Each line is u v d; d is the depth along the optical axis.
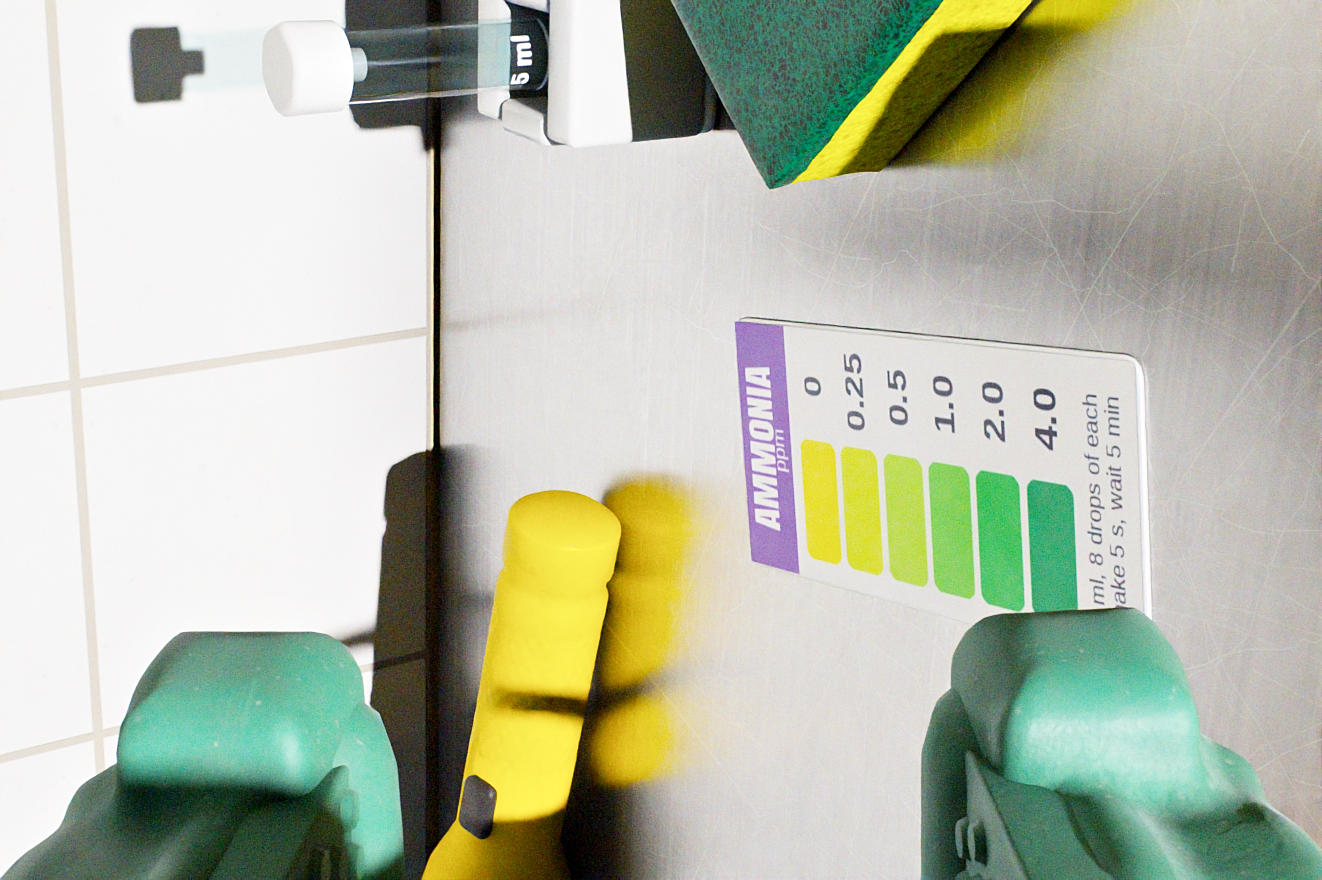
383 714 0.620
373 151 0.556
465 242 0.562
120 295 0.527
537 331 0.536
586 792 0.555
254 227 0.543
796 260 0.434
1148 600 0.360
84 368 0.528
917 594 0.415
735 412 0.463
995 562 0.393
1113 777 0.130
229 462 0.562
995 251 0.380
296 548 0.583
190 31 0.516
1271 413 0.331
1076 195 0.360
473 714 0.608
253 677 0.135
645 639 0.514
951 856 0.138
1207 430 0.343
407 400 0.589
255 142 0.536
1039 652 0.133
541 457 0.545
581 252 0.510
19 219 0.506
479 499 0.581
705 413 0.474
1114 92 0.348
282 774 0.132
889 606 0.426
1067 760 0.130
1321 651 0.330
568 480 0.535
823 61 0.366
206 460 0.557
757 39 0.381
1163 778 0.130
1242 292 0.332
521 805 0.533
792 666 0.460
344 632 0.602
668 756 0.514
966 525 0.398
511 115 0.449
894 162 0.401
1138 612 0.140
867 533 0.426
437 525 0.614
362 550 0.596
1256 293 0.329
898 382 0.409
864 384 0.418
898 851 0.437
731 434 0.466
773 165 0.385
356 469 0.586
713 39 0.393
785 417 0.444
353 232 0.561
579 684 0.522
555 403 0.534
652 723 0.518
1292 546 0.332
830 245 0.423
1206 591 0.349
